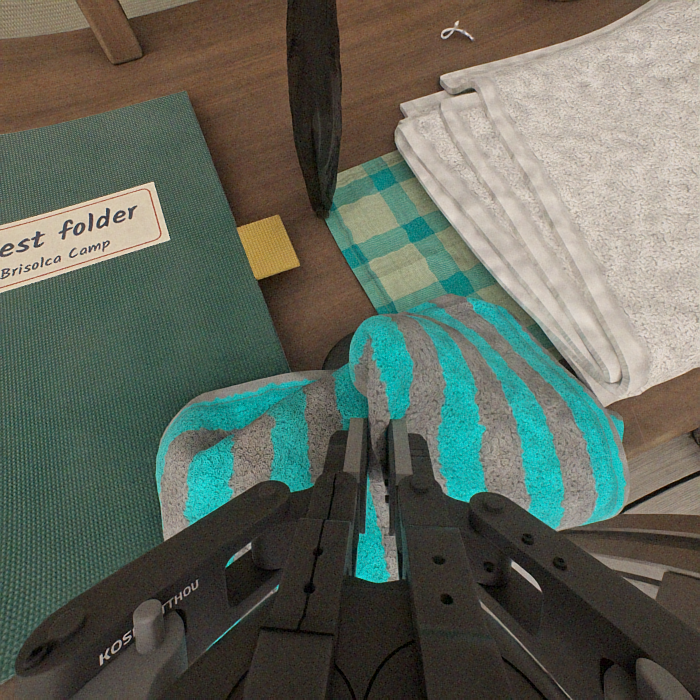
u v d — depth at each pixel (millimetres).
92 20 331
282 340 248
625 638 79
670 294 213
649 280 218
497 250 241
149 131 296
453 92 315
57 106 340
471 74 328
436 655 67
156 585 89
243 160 310
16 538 190
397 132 282
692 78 274
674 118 261
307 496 122
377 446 151
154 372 221
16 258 254
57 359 226
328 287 262
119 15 334
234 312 234
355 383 201
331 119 189
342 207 287
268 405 207
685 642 80
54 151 291
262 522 108
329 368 226
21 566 186
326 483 120
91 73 356
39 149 292
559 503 181
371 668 73
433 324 197
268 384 211
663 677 75
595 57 289
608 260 224
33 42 371
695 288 214
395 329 170
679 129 258
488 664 66
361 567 163
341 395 202
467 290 256
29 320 236
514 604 105
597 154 252
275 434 180
